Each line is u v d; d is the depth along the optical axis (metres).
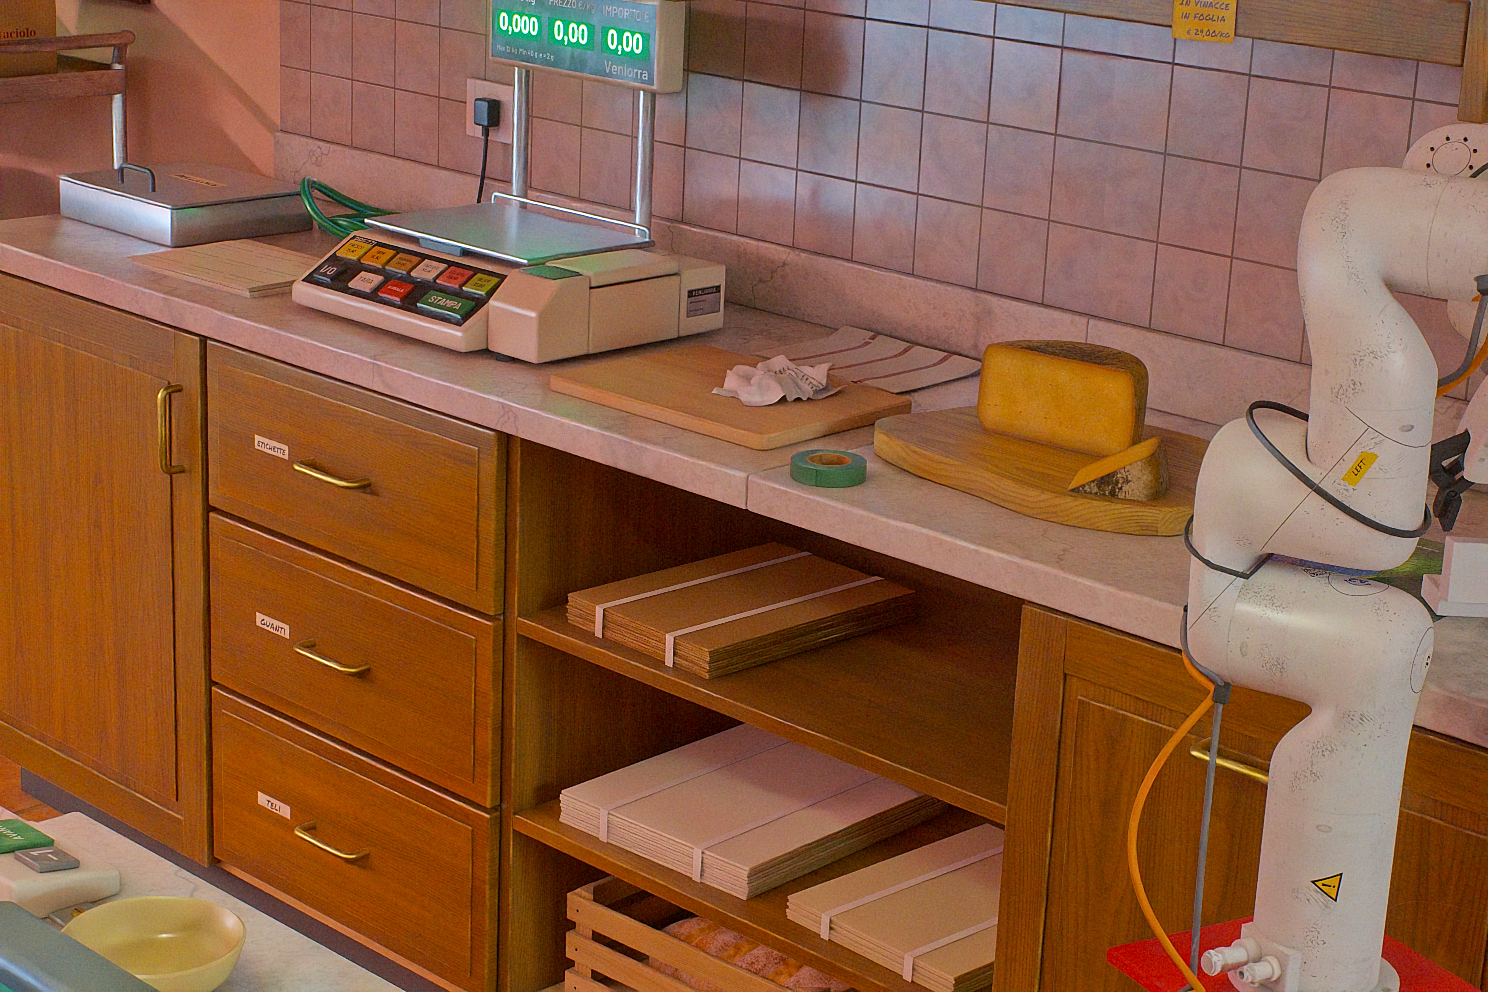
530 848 3.245
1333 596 1.887
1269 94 2.950
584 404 3.028
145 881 1.733
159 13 4.406
